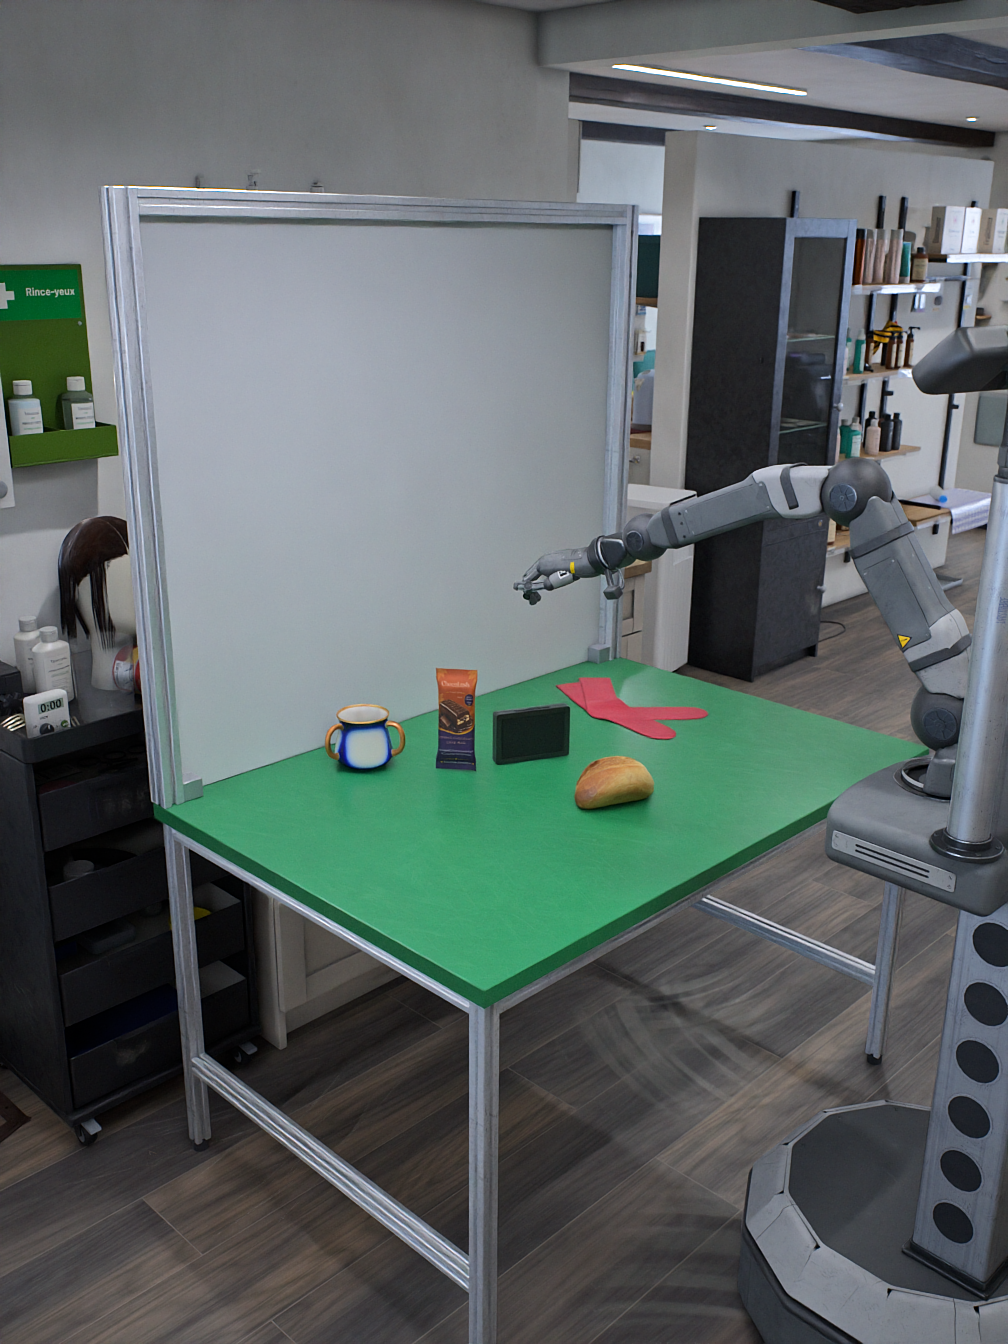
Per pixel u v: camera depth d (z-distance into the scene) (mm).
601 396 2863
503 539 2746
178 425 2127
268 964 2753
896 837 1698
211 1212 2335
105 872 2364
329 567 2426
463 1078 2713
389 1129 2556
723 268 4797
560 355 2738
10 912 2412
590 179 9767
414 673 2651
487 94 3118
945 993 3038
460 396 2561
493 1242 1887
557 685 2866
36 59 2342
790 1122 2590
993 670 1553
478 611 2744
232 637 2305
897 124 8148
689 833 2172
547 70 3238
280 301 2211
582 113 8055
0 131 2326
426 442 2525
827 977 3099
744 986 3058
